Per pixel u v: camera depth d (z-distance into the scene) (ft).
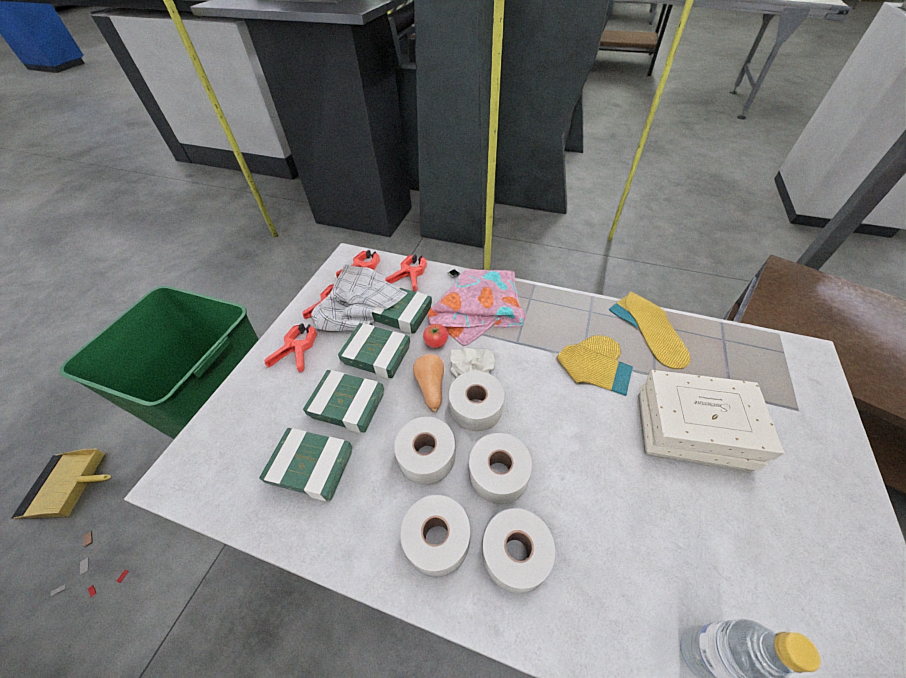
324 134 6.888
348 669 3.742
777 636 1.325
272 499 2.300
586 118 11.898
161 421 3.925
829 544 2.077
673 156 10.201
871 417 4.722
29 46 15.627
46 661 3.837
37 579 4.296
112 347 4.022
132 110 13.258
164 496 2.327
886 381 3.985
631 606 1.924
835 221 5.888
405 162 8.063
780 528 2.132
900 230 7.936
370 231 8.263
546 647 1.830
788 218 8.289
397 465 2.414
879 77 6.520
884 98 6.341
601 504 2.236
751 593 1.946
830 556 2.041
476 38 5.263
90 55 17.767
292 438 2.406
